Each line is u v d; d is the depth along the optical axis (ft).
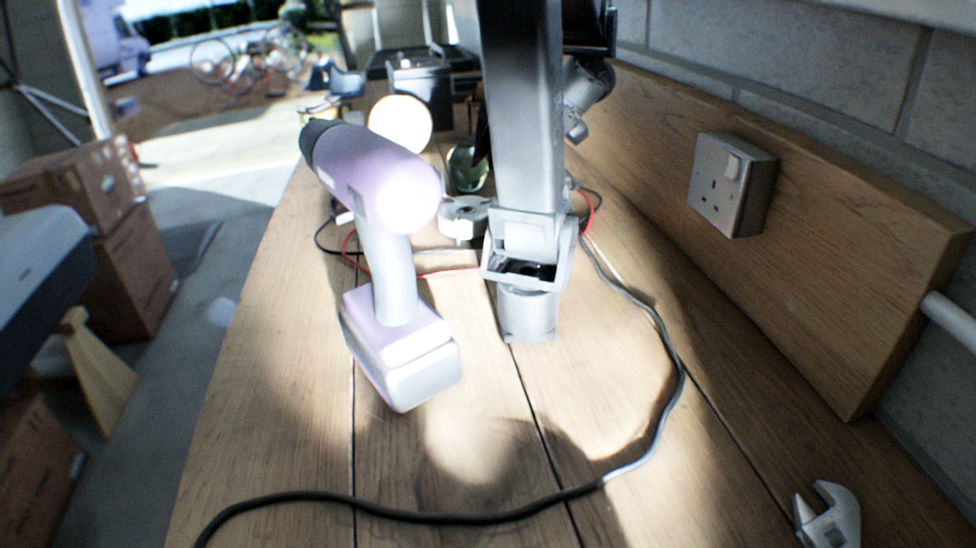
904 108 0.964
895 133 1.009
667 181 1.987
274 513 1.001
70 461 3.775
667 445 1.154
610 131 2.468
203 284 7.048
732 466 1.077
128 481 3.923
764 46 1.426
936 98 0.859
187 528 0.940
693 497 1.017
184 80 30.667
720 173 1.404
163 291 6.387
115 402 4.606
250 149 13.174
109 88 36.130
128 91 31.000
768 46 1.407
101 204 5.024
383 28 10.523
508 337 1.508
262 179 10.893
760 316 1.494
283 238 2.170
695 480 1.056
